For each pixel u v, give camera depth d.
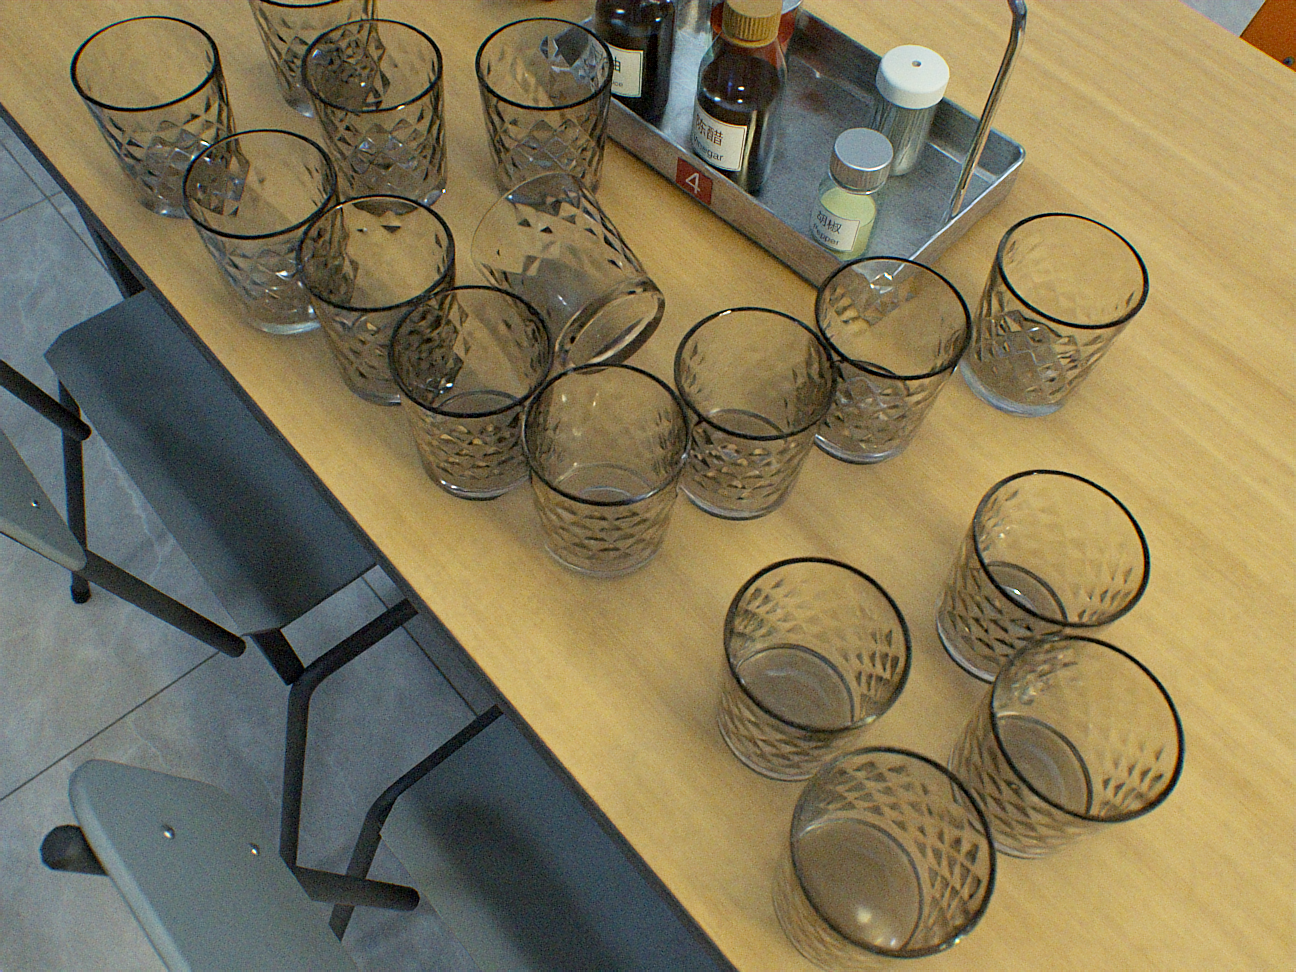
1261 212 0.769
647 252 0.720
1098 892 0.531
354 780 1.288
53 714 1.308
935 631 0.595
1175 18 0.872
